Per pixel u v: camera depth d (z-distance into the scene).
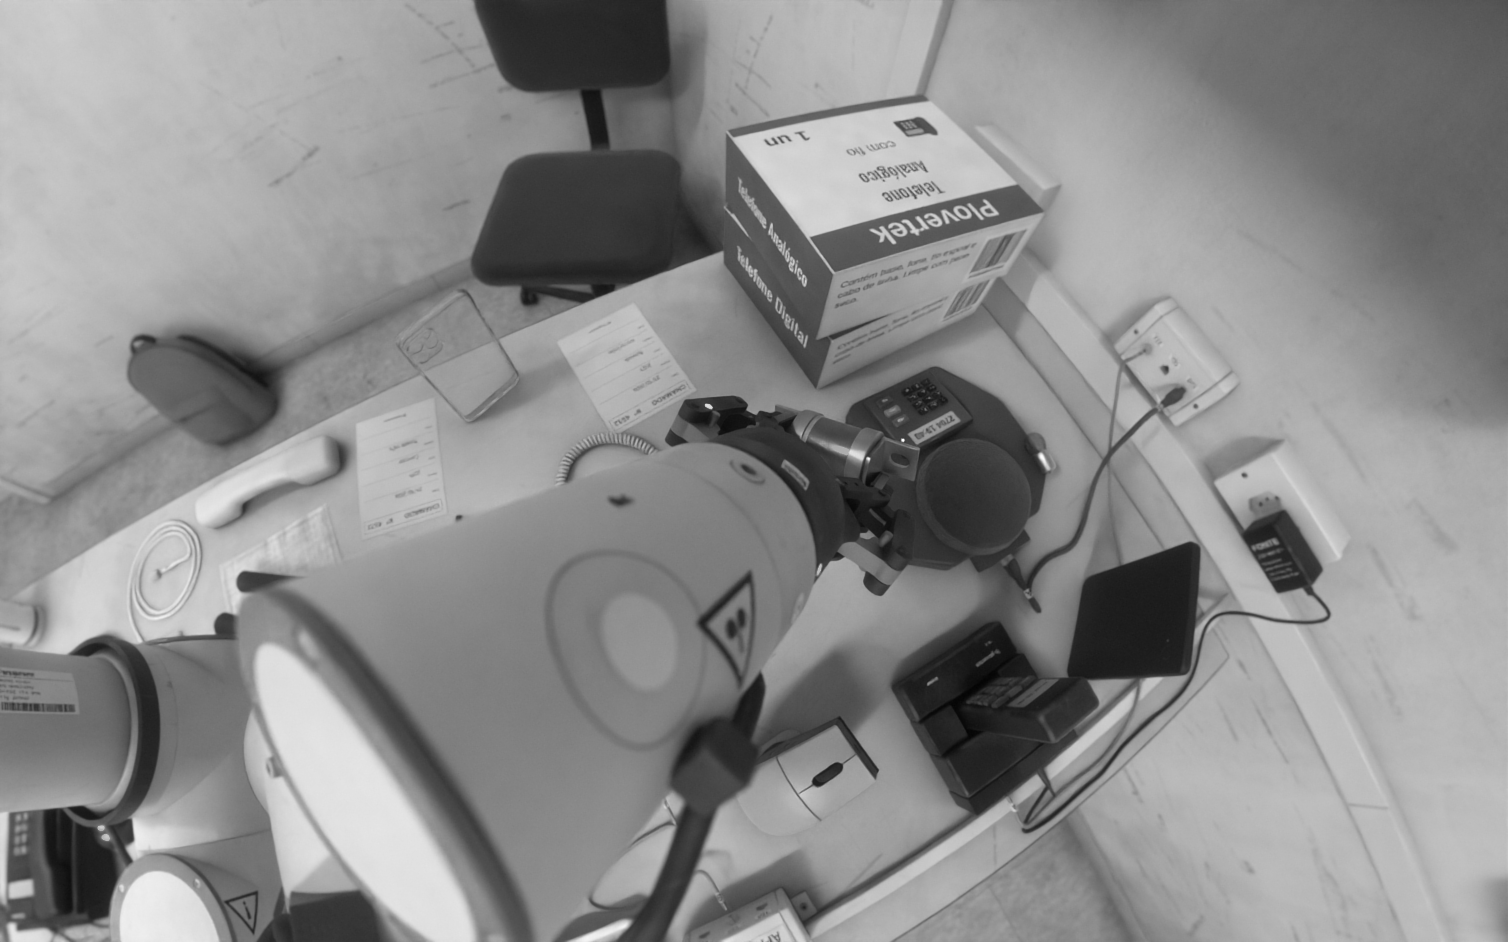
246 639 0.074
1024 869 0.949
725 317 0.628
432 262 1.475
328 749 0.065
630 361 0.599
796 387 0.591
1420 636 0.286
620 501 0.120
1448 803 0.261
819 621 0.487
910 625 0.486
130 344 0.977
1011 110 0.511
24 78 0.515
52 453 1.110
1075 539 0.518
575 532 0.102
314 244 1.207
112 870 0.320
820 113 0.513
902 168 0.478
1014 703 0.344
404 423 0.560
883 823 0.411
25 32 0.467
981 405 0.558
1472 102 0.161
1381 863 0.315
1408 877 0.284
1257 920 0.514
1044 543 0.521
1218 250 0.377
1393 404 0.278
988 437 0.542
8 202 0.634
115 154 0.733
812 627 0.484
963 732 0.413
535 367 0.594
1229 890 0.565
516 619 0.077
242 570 0.479
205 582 0.470
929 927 0.903
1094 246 0.500
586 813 0.069
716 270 0.659
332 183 1.106
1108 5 0.354
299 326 1.380
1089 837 0.920
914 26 0.543
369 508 0.517
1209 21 0.289
